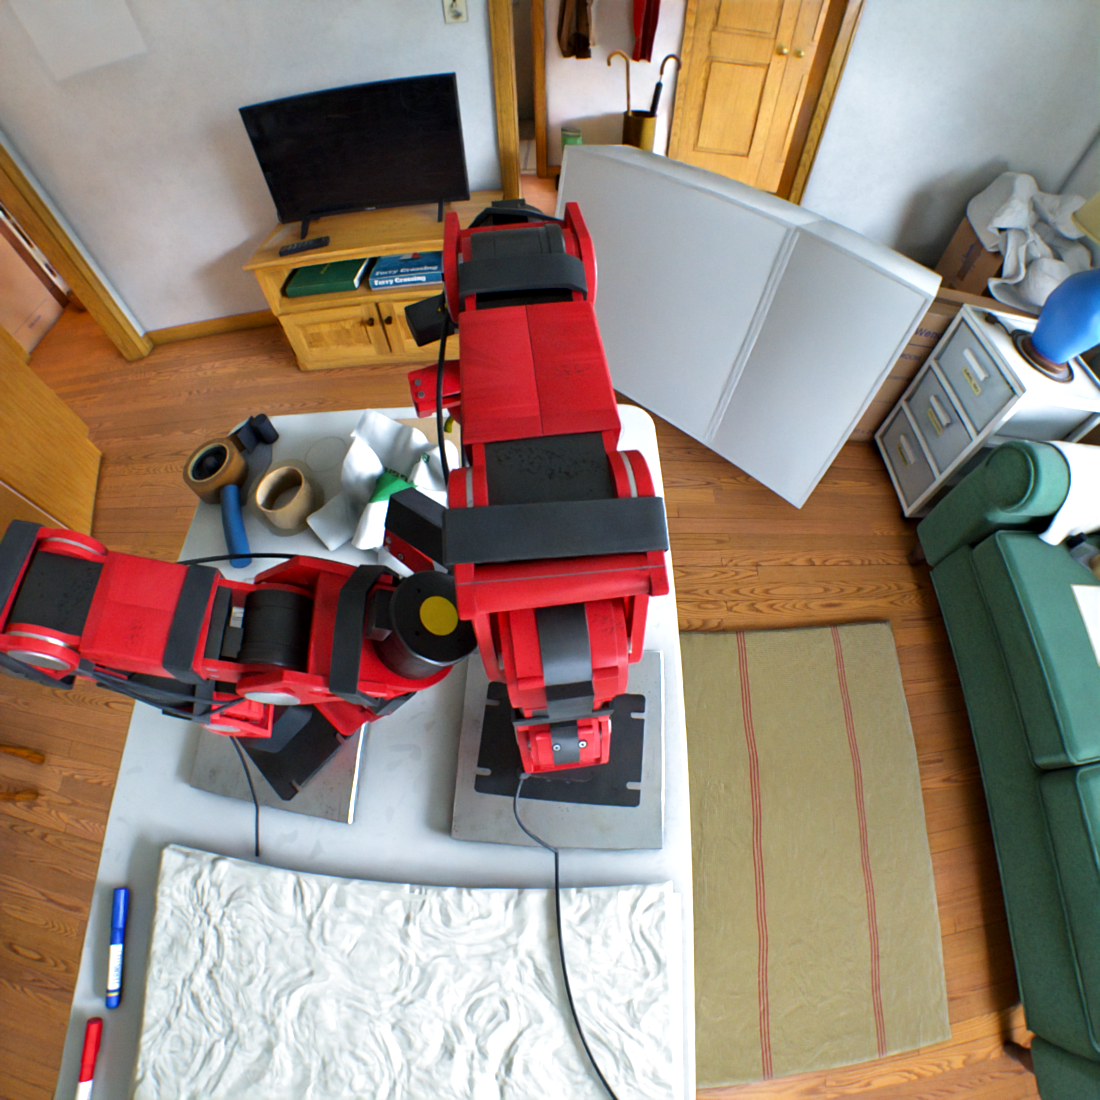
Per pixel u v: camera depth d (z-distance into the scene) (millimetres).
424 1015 377
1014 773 908
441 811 505
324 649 272
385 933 418
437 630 273
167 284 1848
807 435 1331
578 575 181
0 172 1166
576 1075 348
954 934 911
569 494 195
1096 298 801
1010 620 963
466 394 208
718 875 1044
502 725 533
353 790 501
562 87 2358
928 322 1212
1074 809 715
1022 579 956
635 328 1527
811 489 1416
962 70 1066
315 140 1243
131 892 430
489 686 555
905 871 1002
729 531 1530
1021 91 1071
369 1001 381
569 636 218
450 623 280
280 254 1432
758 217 1064
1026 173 1298
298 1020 365
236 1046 345
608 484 196
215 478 673
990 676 1034
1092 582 942
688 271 1287
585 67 2248
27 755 1077
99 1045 336
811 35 1963
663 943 414
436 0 1045
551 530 182
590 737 384
